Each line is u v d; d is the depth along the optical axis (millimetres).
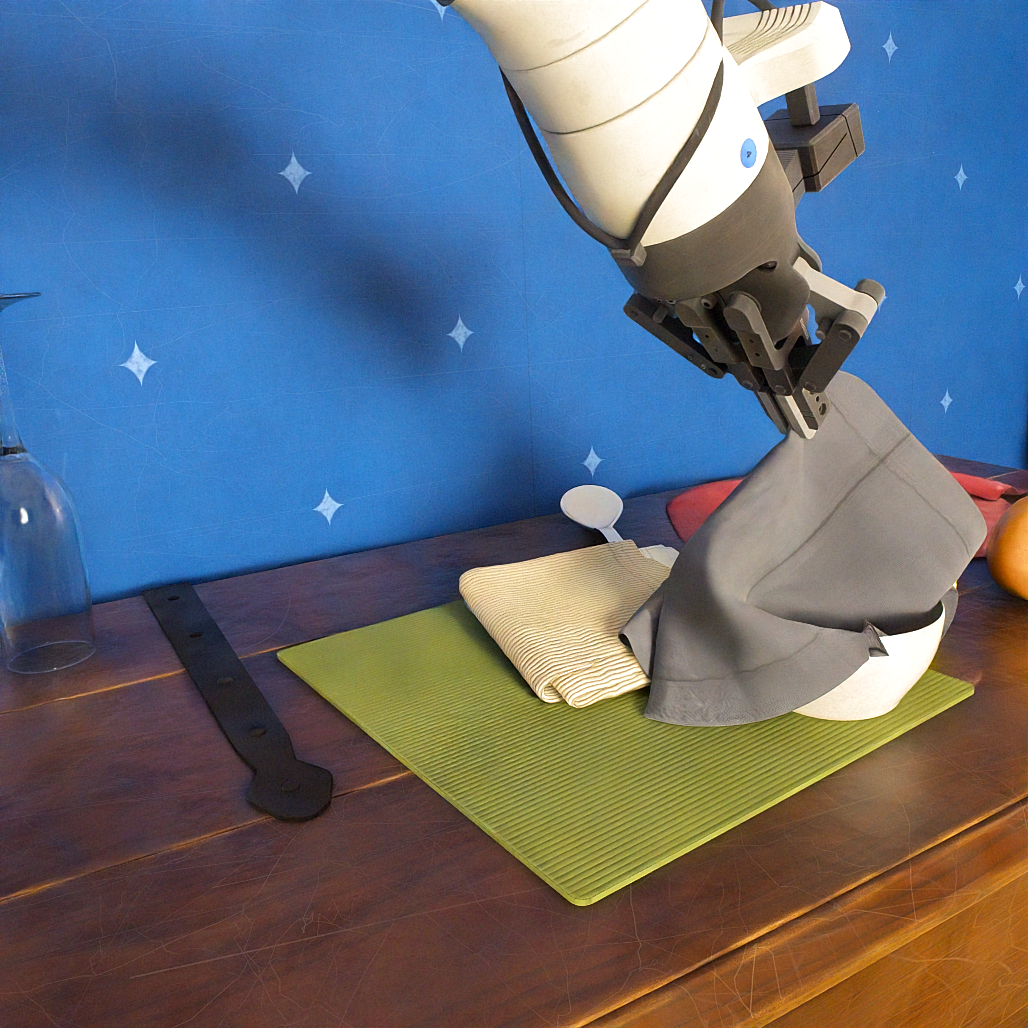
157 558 721
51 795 412
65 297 651
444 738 442
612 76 300
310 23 692
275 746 442
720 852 352
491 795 393
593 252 856
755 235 350
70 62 621
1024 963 410
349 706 478
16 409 651
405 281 773
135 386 687
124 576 712
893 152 1017
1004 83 1084
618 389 902
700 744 425
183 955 310
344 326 756
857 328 366
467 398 824
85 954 312
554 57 297
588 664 472
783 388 430
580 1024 276
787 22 346
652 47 297
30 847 374
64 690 517
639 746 426
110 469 691
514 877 344
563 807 382
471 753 427
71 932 323
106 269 660
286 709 485
